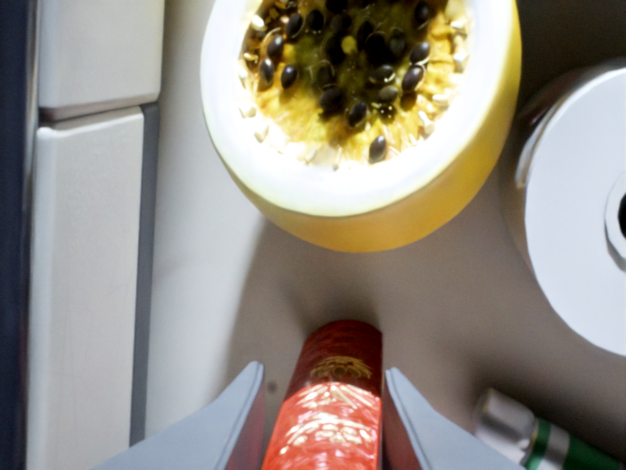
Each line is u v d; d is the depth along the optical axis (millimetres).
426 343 270
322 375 227
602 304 209
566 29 258
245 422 168
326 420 197
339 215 210
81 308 206
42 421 189
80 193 200
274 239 270
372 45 220
